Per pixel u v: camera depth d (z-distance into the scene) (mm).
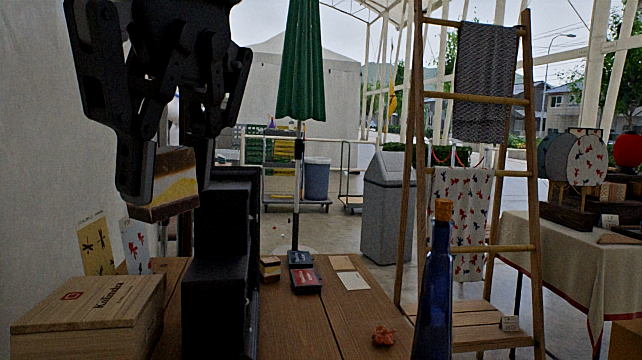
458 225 1564
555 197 1901
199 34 245
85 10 182
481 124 1723
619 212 1730
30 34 712
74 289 529
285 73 2808
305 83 2758
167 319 639
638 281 1407
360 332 637
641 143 1895
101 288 536
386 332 600
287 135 4514
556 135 1746
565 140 1688
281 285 797
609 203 1703
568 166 1563
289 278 835
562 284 1530
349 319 677
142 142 225
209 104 266
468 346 1506
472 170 1545
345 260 961
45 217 767
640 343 1837
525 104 1648
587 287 1407
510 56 1665
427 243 1537
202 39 247
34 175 721
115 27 189
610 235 1502
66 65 850
